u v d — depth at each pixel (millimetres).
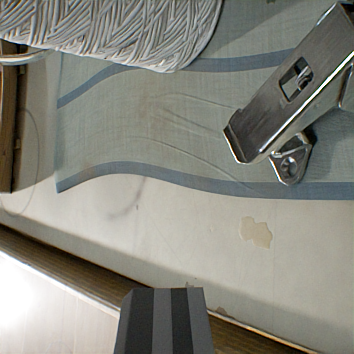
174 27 250
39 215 385
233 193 244
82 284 305
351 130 200
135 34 244
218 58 258
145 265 291
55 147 367
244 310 237
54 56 385
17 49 430
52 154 376
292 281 218
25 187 405
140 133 299
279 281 223
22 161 412
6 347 365
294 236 219
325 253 208
